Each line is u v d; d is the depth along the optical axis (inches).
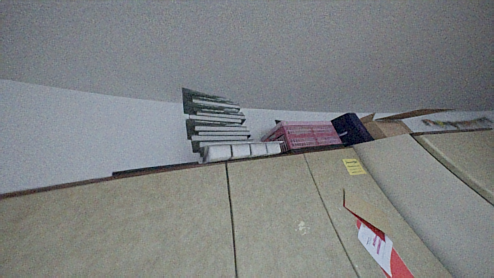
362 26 25.64
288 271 16.38
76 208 12.82
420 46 34.83
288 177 22.01
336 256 19.37
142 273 12.47
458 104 91.39
